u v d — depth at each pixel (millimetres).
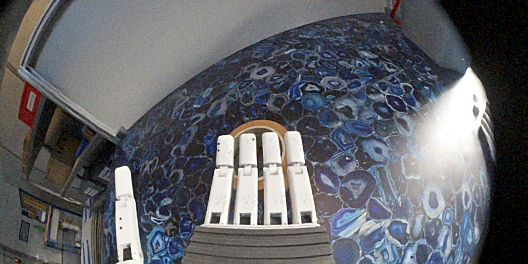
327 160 191
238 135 221
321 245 61
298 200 97
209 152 301
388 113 156
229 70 410
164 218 285
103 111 493
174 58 428
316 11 318
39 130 517
